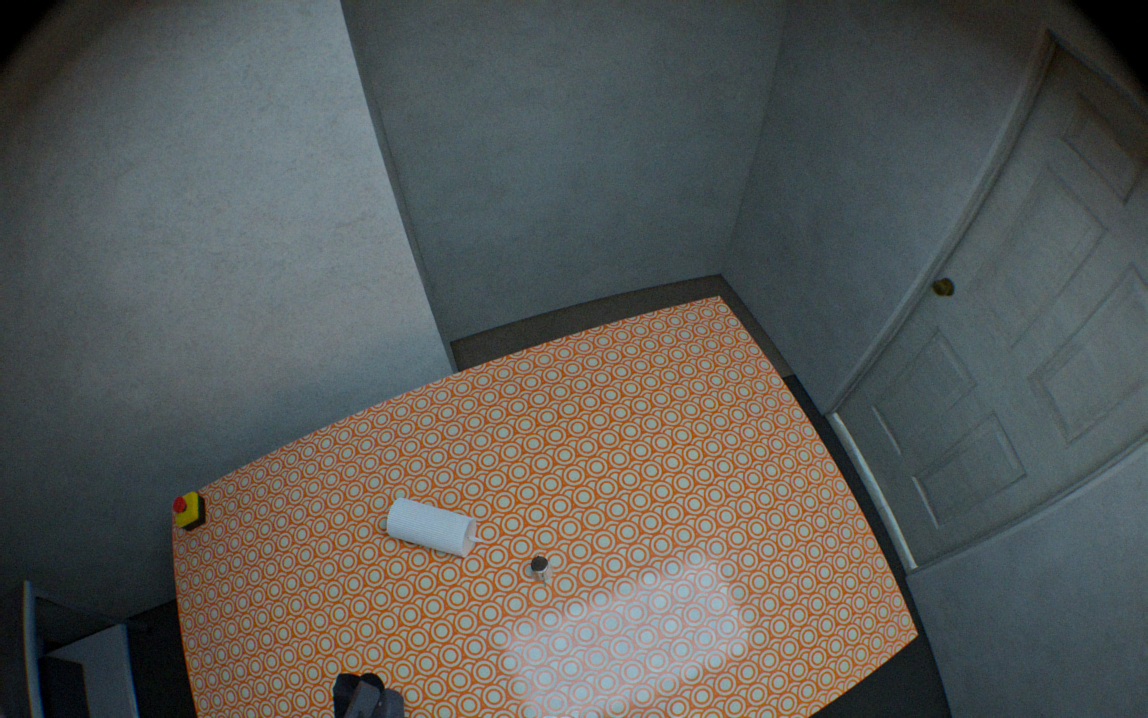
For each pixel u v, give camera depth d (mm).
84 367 573
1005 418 1012
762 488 901
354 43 455
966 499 1290
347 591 835
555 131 1301
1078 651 712
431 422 971
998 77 377
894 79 719
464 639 802
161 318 624
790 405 976
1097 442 643
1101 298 483
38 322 405
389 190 659
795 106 1186
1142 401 434
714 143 1490
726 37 996
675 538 866
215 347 766
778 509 883
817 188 1354
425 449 947
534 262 1876
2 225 193
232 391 896
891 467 1685
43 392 525
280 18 279
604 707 753
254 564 854
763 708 738
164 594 1578
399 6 686
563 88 1138
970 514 1279
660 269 2160
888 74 724
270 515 897
